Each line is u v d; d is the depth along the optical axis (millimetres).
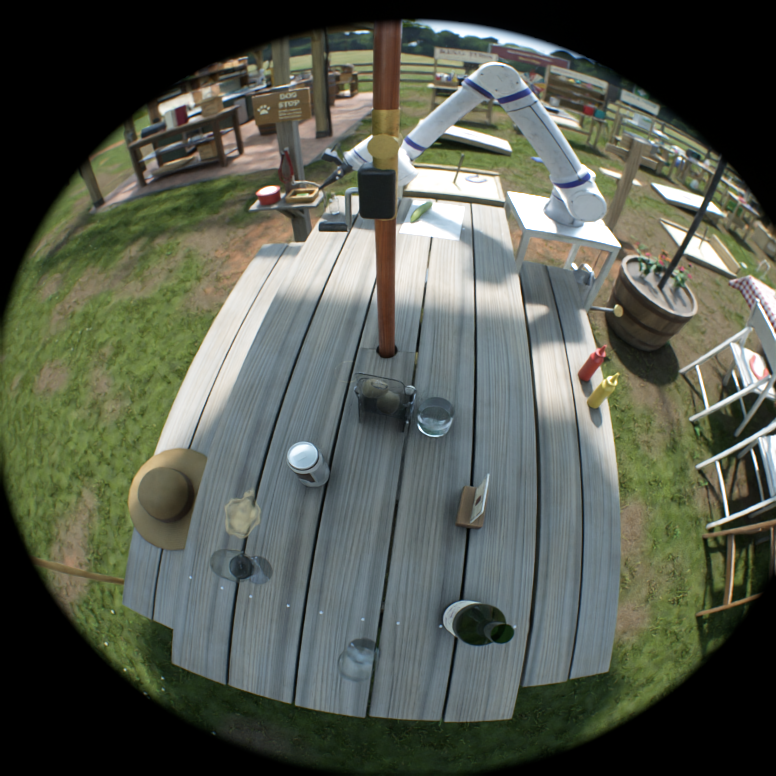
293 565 652
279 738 843
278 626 578
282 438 799
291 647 555
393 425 825
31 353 1875
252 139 4303
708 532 1352
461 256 1161
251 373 889
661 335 1788
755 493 1442
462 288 1071
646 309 1701
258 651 541
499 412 849
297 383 876
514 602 620
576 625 820
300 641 579
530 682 718
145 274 2307
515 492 747
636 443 1640
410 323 986
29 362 1840
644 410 1747
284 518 703
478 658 555
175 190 3283
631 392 1807
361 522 708
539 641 792
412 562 667
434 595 631
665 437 1659
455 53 3712
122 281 2285
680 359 1967
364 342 947
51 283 2439
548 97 4276
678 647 1024
